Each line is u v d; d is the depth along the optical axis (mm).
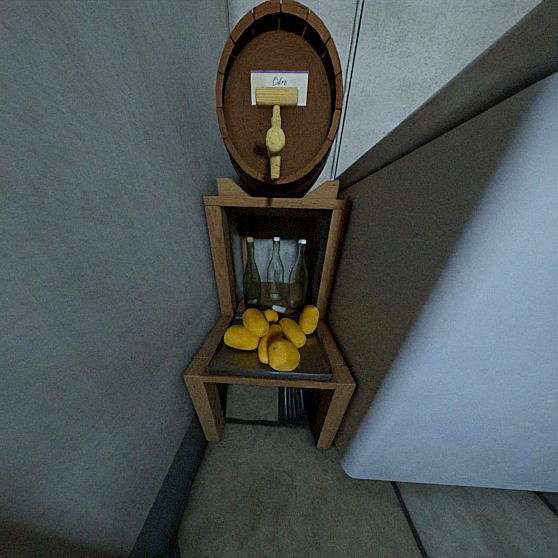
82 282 149
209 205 368
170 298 273
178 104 274
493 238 126
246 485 363
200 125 348
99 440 169
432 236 168
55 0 125
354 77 535
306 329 403
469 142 138
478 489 368
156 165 231
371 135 598
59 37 128
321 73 268
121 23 175
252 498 346
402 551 294
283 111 291
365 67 524
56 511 137
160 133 236
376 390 250
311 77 270
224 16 455
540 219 113
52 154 127
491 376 187
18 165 111
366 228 297
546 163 103
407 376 203
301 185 365
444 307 159
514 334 158
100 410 169
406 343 197
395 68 522
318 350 372
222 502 340
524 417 222
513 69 113
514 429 236
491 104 131
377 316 255
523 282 134
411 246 194
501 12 466
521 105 108
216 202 364
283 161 324
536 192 109
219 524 315
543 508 345
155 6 219
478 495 360
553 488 332
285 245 796
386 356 230
